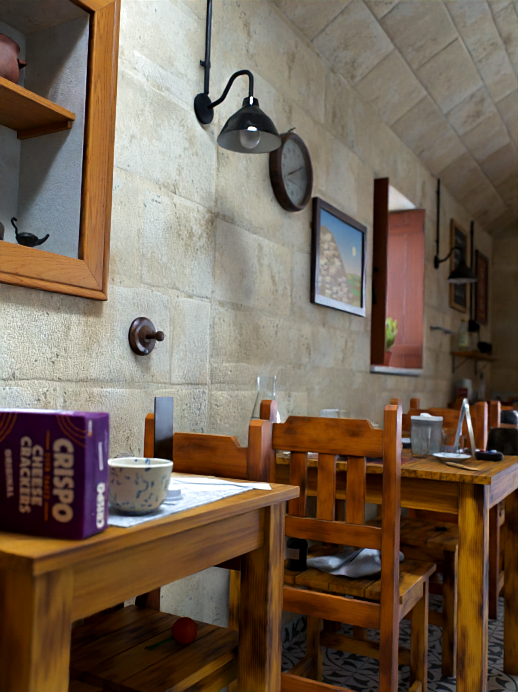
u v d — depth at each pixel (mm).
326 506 1739
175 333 1887
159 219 1826
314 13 2540
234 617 2038
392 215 4021
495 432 2282
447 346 4572
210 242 2042
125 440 1701
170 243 1868
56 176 1613
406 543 2319
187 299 1938
